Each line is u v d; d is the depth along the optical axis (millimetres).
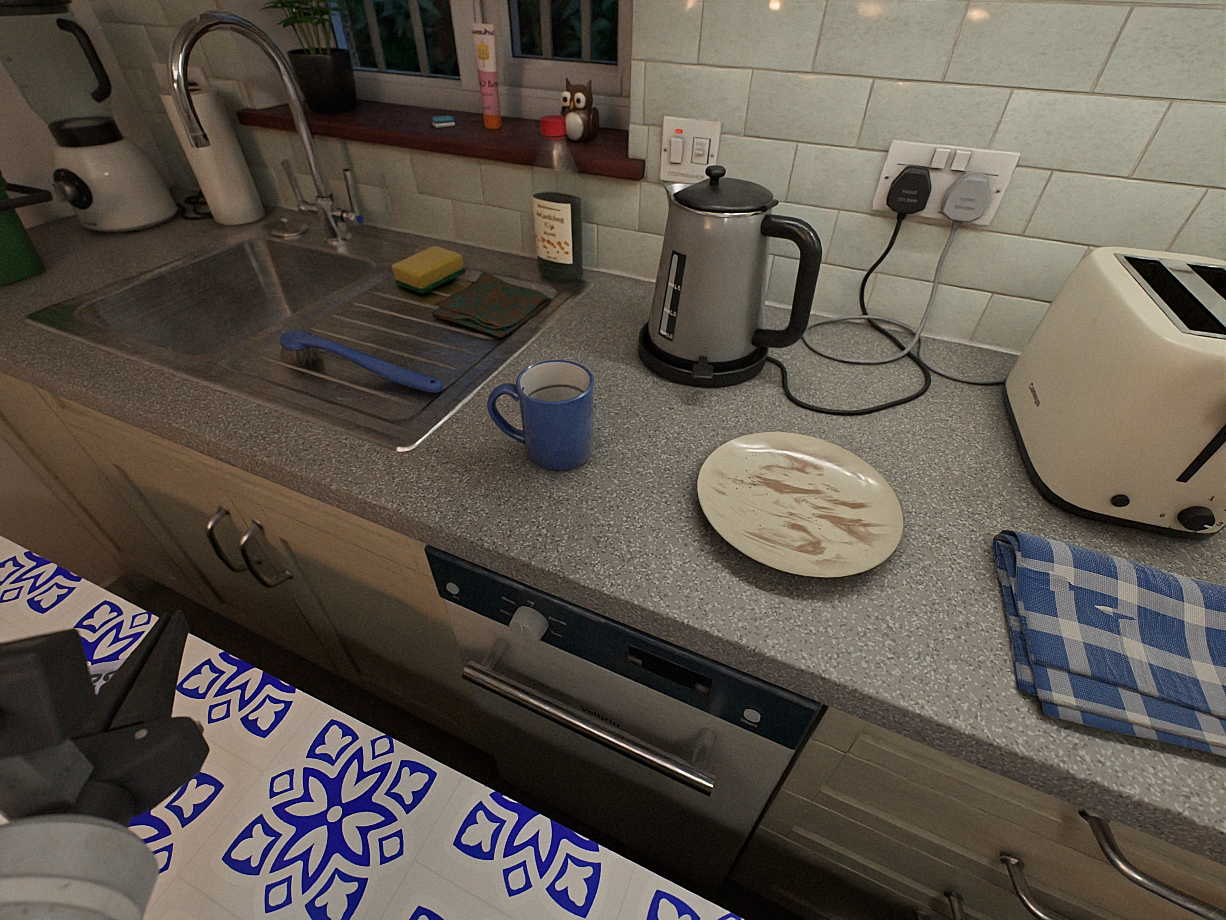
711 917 450
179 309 1023
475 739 1090
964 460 639
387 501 581
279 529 852
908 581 513
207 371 754
